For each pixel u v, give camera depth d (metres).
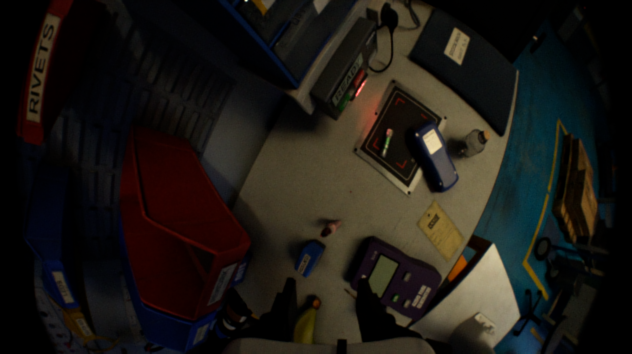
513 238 0.706
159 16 0.132
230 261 0.179
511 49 0.205
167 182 0.163
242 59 0.289
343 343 0.057
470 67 0.270
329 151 0.397
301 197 0.411
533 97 0.640
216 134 0.354
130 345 0.239
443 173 0.274
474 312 0.320
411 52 0.344
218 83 0.291
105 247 0.164
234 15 0.111
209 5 0.106
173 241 0.240
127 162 0.181
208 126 0.315
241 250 0.189
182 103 0.246
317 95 0.247
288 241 0.412
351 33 0.237
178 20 0.162
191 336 0.179
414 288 0.261
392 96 0.352
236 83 0.326
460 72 0.281
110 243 0.173
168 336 0.182
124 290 0.216
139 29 0.115
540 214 0.574
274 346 0.056
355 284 0.303
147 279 0.148
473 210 0.267
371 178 0.358
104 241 0.161
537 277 0.478
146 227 0.207
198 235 0.147
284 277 0.407
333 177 0.388
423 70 0.331
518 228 0.693
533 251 0.567
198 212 0.173
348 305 0.344
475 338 0.242
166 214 0.131
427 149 0.287
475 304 0.325
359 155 0.369
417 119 0.329
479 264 0.346
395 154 0.341
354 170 0.373
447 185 0.269
